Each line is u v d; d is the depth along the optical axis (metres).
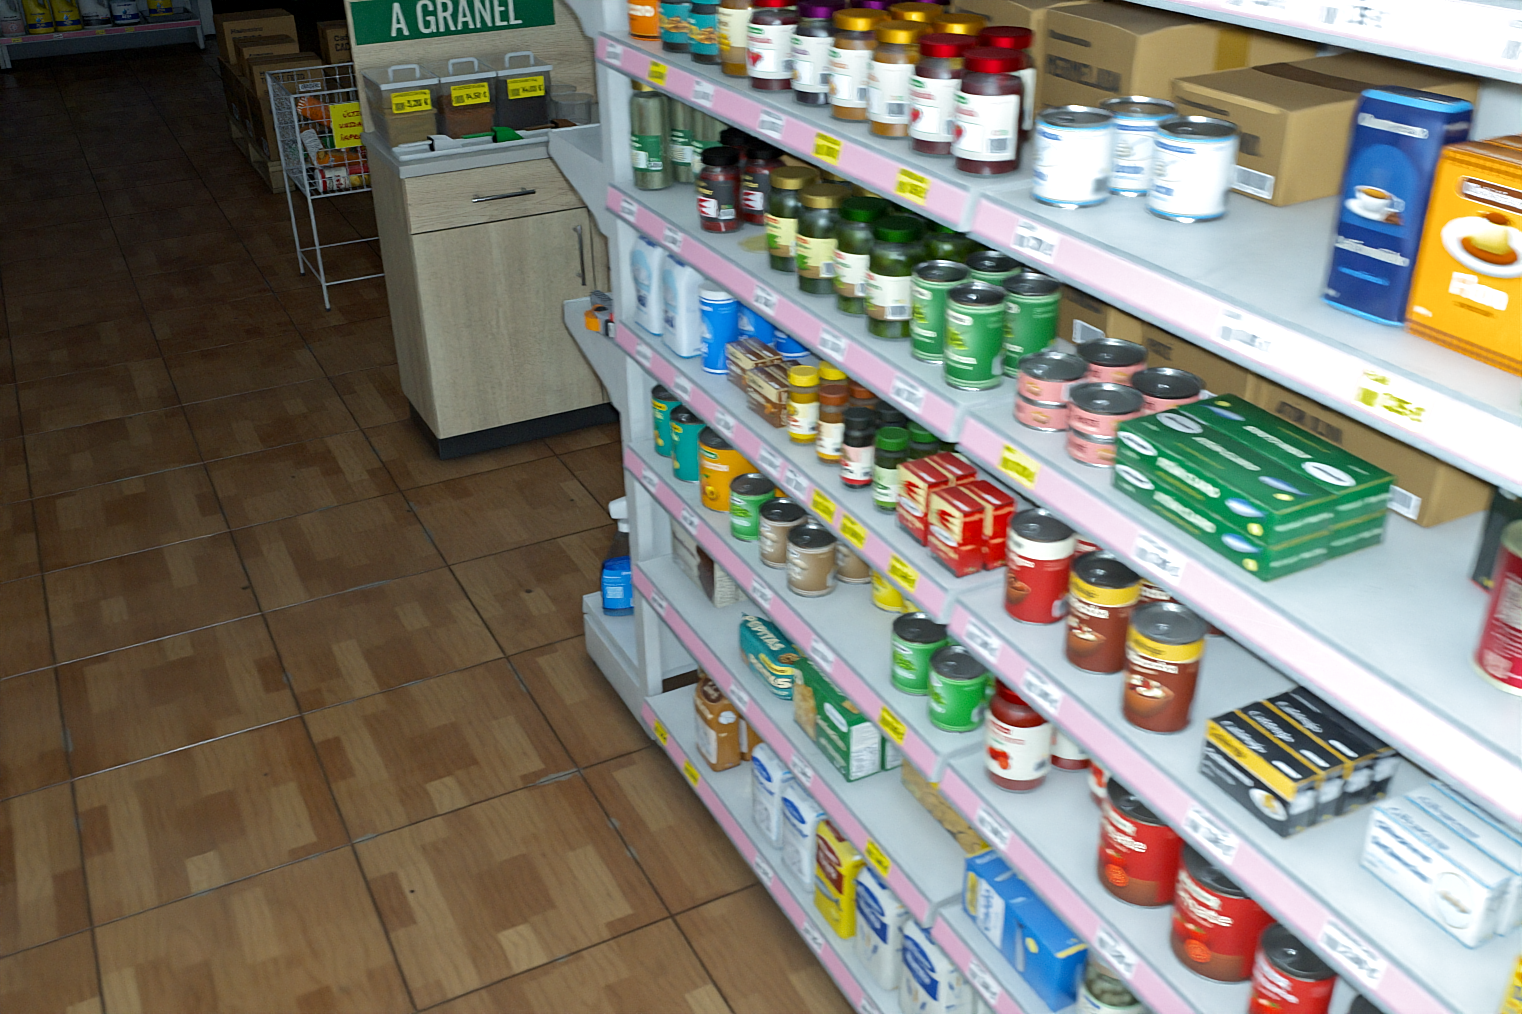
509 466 4.012
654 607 2.577
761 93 1.808
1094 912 1.518
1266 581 1.199
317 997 2.328
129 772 2.846
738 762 2.601
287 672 3.141
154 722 2.990
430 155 3.634
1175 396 1.394
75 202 6.396
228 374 4.626
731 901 2.503
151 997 2.335
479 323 3.860
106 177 6.755
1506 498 1.139
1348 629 1.139
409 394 4.180
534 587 3.436
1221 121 1.320
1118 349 1.511
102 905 2.522
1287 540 1.190
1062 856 1.590
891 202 1.752
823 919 2.269
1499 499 1.147
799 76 1.727
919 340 1.626
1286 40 1.545
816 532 2.078
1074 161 1.333
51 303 5.244
